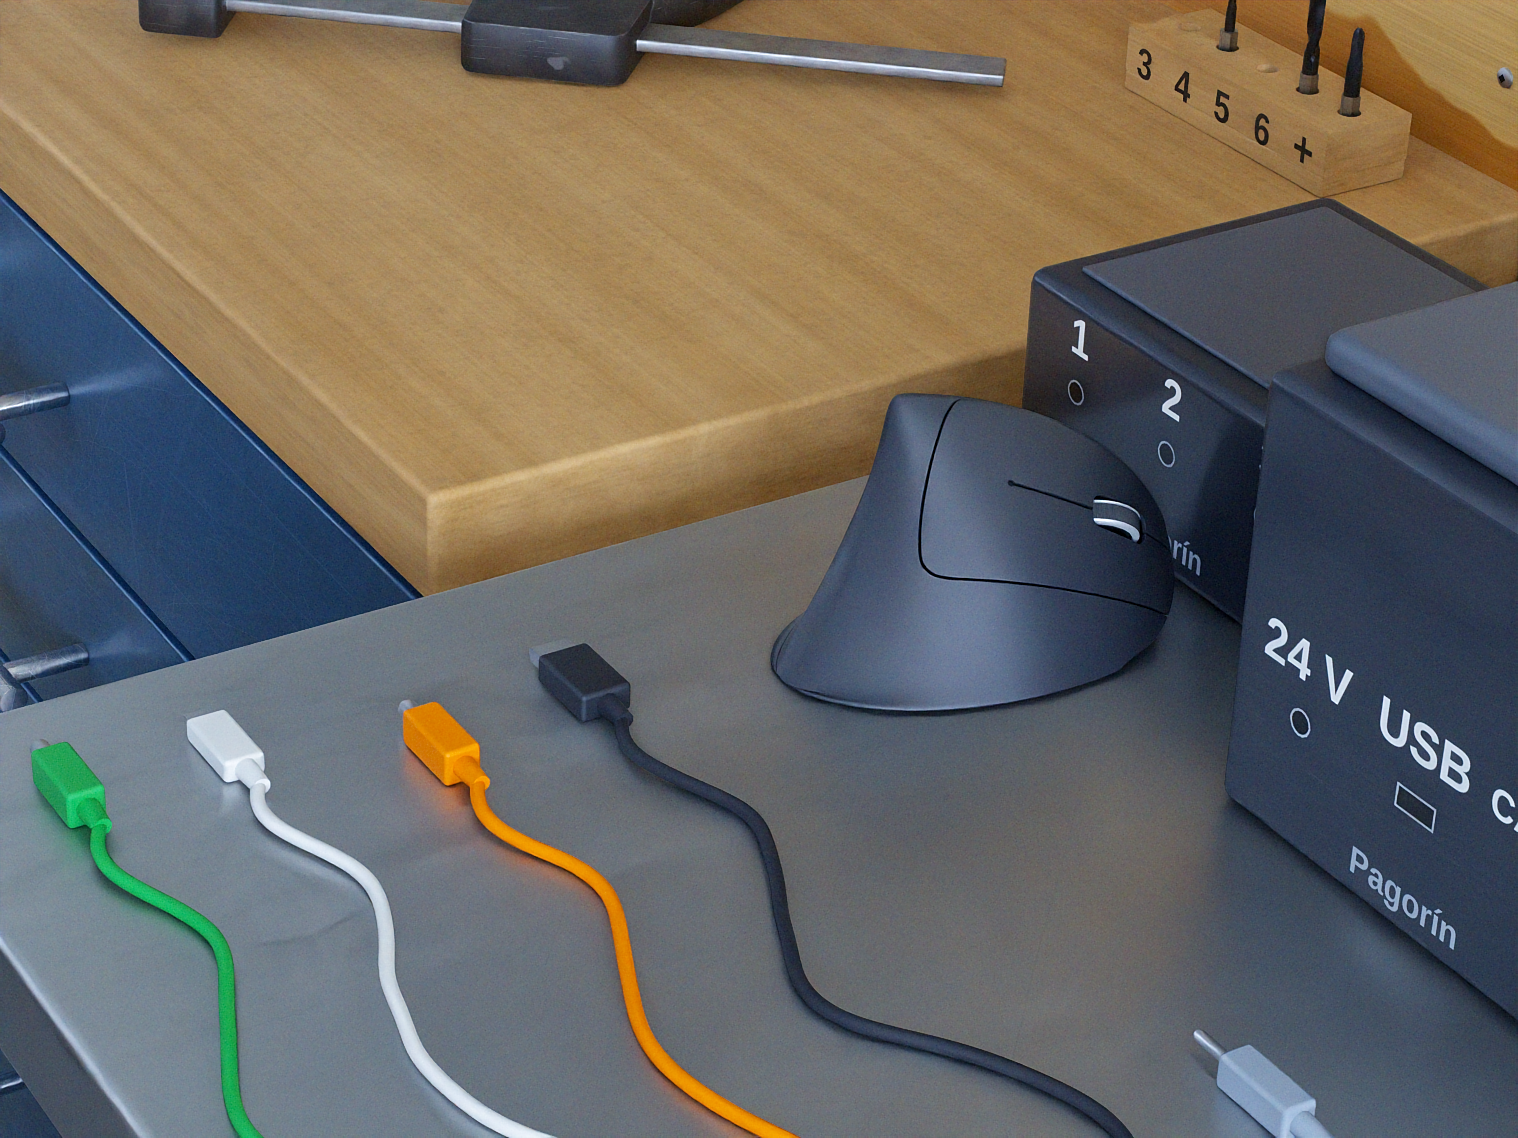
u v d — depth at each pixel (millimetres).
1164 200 1312
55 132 1334
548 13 1389
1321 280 1087
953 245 1272
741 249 1264
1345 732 913
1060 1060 867
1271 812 950
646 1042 863
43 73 1383
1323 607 908
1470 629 861
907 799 964
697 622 1041
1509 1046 878
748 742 986
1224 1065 854
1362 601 894
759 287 1237
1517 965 877
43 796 952
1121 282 1081
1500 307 911
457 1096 843
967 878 933
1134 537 1032
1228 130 1354
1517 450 848
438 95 1376
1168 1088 859
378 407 1151
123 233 1276
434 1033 869
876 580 1008
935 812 959
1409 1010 889
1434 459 864
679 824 950
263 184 1299
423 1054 855
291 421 1183
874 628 1005
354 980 886
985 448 1011
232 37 1421
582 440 1136
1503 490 852
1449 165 1348
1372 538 885
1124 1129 839
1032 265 1260
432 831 944
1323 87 1342
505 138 1342
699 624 1040
